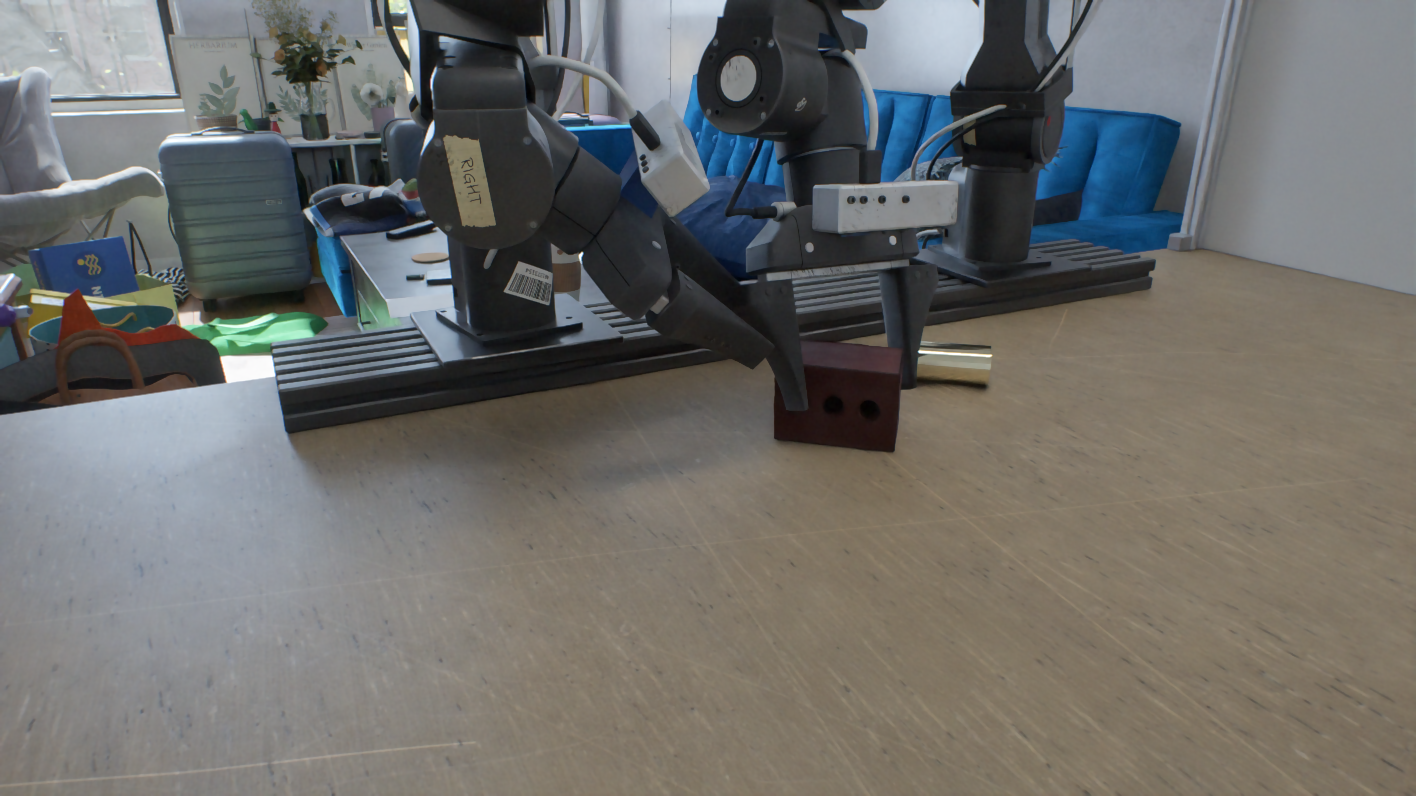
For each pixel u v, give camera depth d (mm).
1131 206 1913
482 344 631
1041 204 1825
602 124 4111
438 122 376
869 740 332
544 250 647
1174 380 674
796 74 486
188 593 418
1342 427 594
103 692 355
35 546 455
